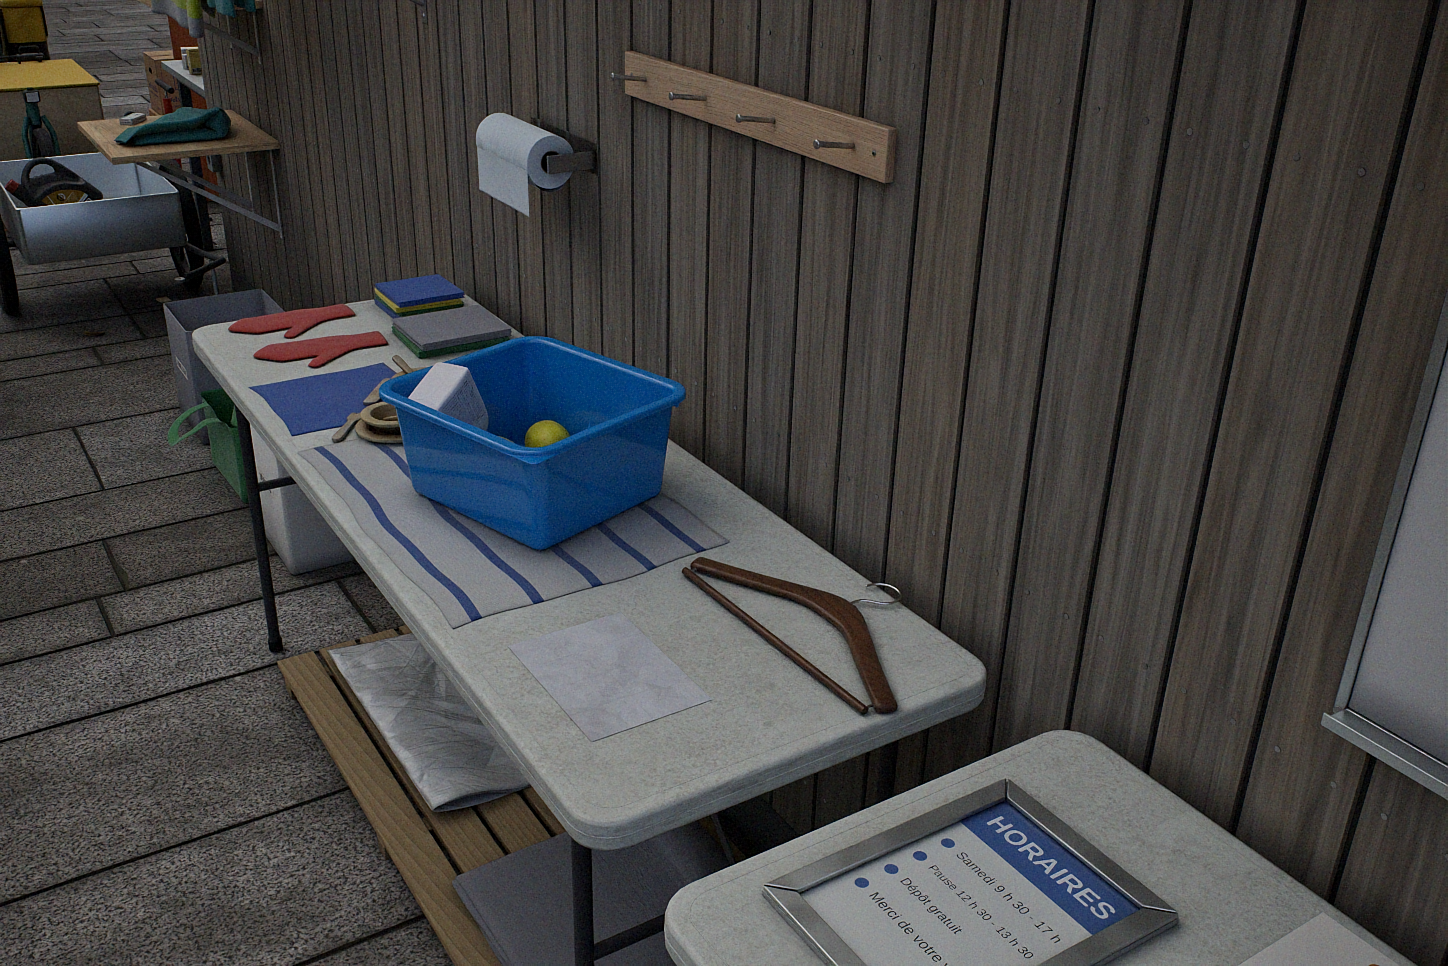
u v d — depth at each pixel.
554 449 1.883
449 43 2.905
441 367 2.101
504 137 2.475
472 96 2.863
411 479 2.134
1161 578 1.513
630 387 2.160
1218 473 1.413
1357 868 1.374
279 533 3.379
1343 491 1.292
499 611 1.841
